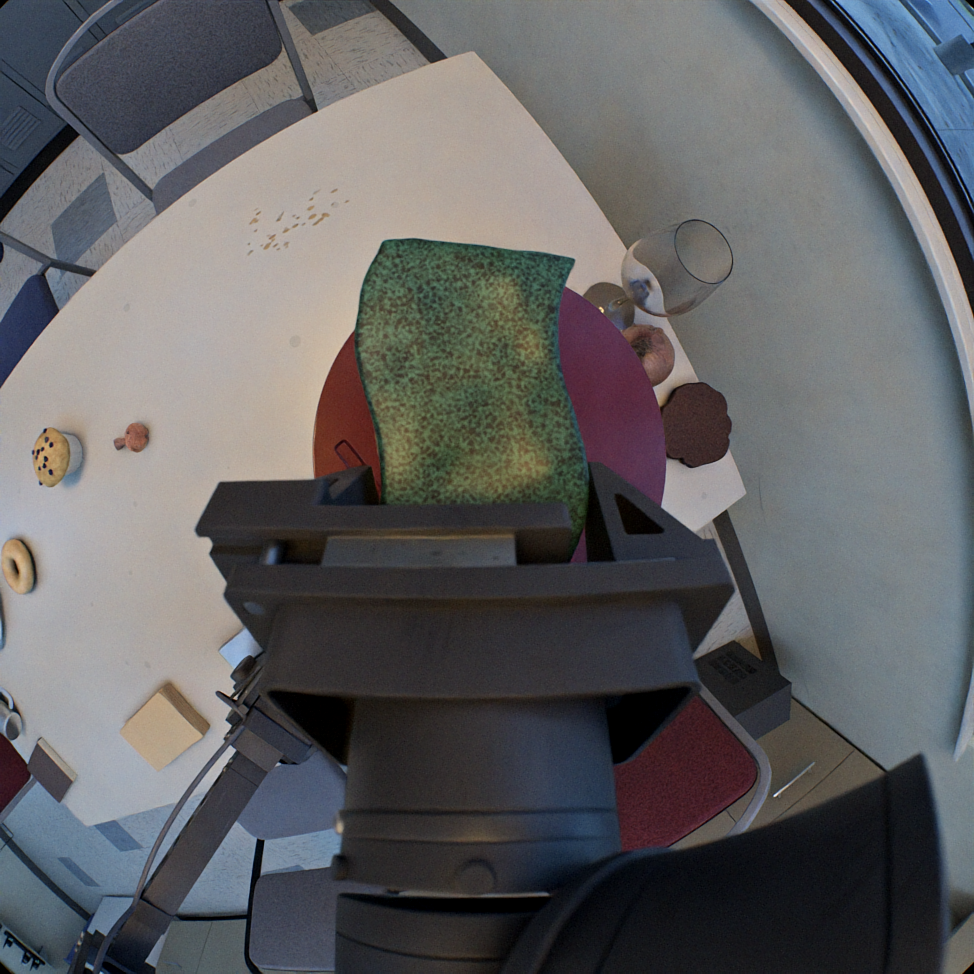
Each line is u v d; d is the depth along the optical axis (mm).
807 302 593
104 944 107
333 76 1062
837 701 1045
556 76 732
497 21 703
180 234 459
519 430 144
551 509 100
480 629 83
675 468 572
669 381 557
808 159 408
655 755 678
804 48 248
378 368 139
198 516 512
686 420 541
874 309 464
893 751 773
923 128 235
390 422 140
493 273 140
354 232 491
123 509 496
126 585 508
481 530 97
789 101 359
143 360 476
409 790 65
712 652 1450
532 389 143
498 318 141
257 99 1041
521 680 75
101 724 526
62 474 430
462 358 141
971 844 357
